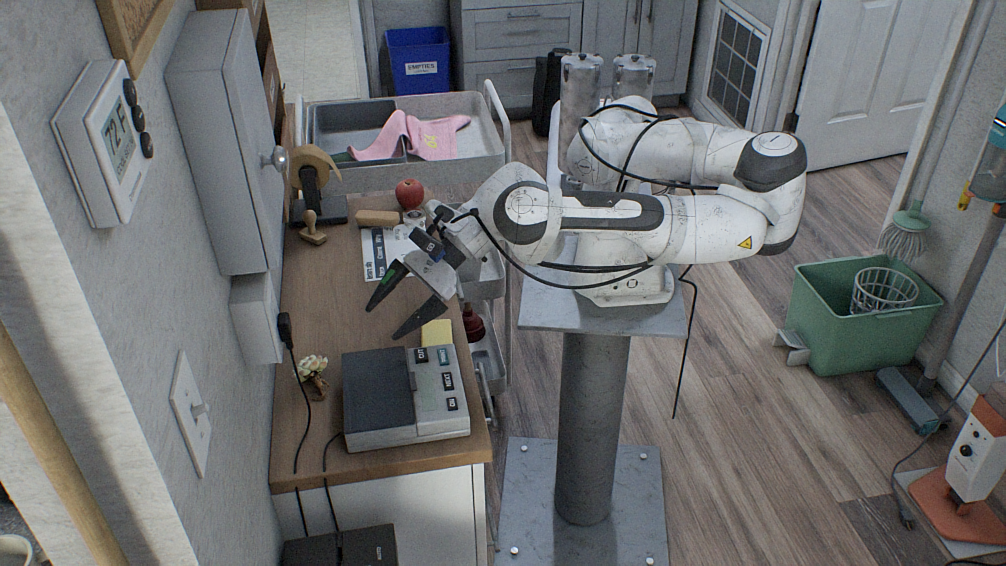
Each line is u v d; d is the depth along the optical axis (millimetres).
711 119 3986
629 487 2175
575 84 2838
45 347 566
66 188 539
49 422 580
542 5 3725
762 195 1205
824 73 3331
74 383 591
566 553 2006
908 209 2587
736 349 2660
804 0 3129
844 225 3291
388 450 1194
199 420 793
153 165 757
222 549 841
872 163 3734
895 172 3662
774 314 2812
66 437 621
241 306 1027
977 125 2250
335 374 1330
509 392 2495
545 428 2371
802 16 3169
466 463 1204
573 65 2811
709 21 3884
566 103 2903
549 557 1997
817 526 2087
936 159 2296
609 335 1667
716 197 1215
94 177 550
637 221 1171
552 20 3784
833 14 3168
